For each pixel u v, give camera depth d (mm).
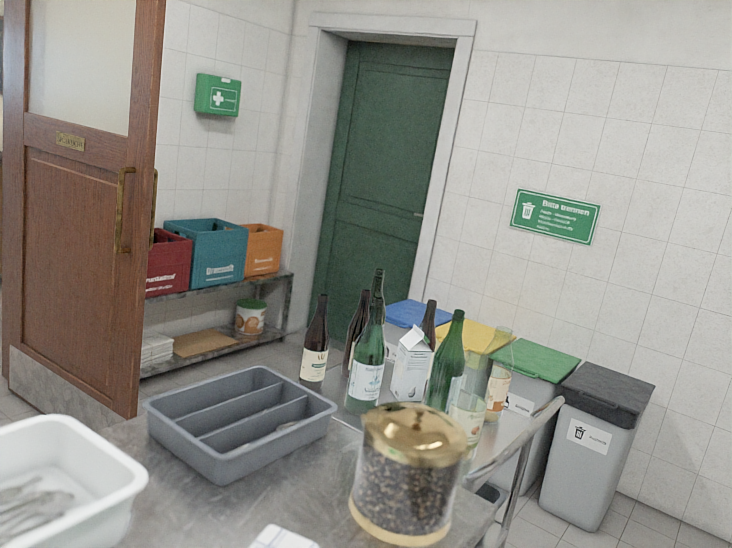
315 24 3574
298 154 3772
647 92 2584
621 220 2709
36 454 979
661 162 2585
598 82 2696
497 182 3035
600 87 2694
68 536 789
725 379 2538
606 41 2664
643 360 2724
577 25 2728
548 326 2967
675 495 2710
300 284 4111
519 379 2590
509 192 3004
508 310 3081
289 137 3818
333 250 4084
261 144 3765
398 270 3784
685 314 2600
